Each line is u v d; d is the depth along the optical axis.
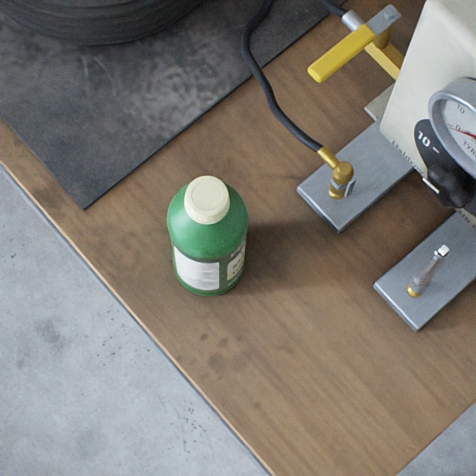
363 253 1.070
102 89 1.107
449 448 1.861
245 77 1.115
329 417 1.024
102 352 1.893
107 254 1.064
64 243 1.088
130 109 1.102
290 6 1.139
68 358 1.888
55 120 1.097
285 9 1.138
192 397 1.875
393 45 1.134
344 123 1.109
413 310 1.040
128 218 1.075
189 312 1.050
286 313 1.052
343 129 1.107
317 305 1.055
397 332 1.049
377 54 1.065
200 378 1.032
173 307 1.051
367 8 1.146
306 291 1.058
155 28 1.101
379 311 1.054
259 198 1.084
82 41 1.095
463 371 1.040
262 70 1.123
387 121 1.058
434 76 0.913
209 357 1.038
